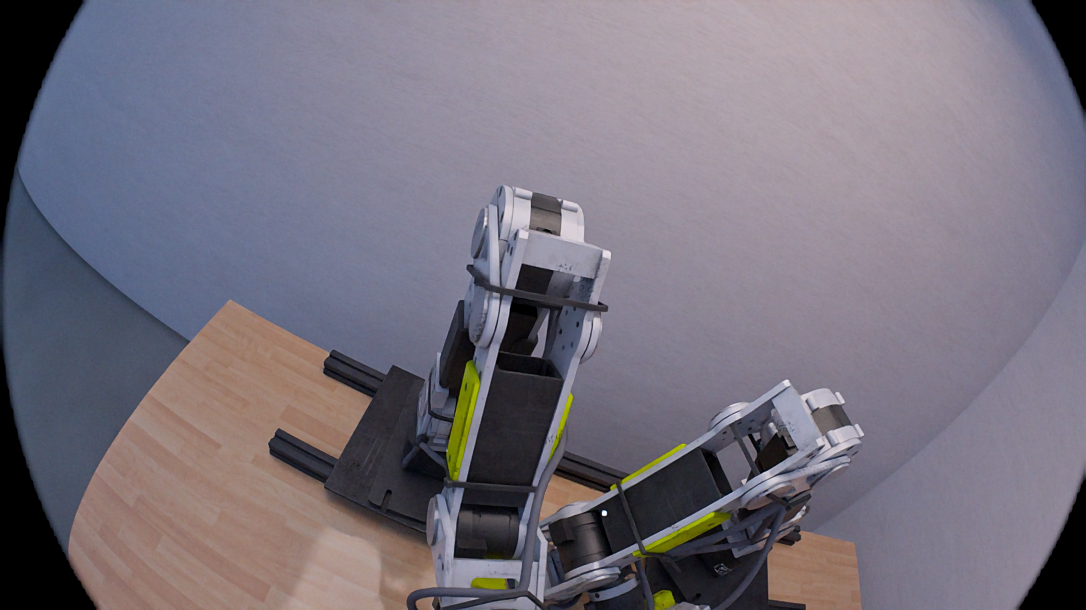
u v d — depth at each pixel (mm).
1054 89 477
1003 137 616
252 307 1251
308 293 1168
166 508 434
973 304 834
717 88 731
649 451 1275
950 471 967
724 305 969
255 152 949
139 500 416
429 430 513
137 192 1090
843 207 797
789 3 621
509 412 339
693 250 912
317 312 1202
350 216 1007
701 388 1110
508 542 362
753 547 564
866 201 779
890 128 691
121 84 874
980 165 667
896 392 1016
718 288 949
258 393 622
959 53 565
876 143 714
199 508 462
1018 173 640
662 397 1148
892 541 1054
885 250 823
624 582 479
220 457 527
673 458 406
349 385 697
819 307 927
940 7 530
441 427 498
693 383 1106
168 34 784
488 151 870
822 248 853
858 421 1091
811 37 644
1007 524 660
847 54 642
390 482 571
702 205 856
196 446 518
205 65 831
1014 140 607
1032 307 787
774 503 407
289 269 1134
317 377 687
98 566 295
